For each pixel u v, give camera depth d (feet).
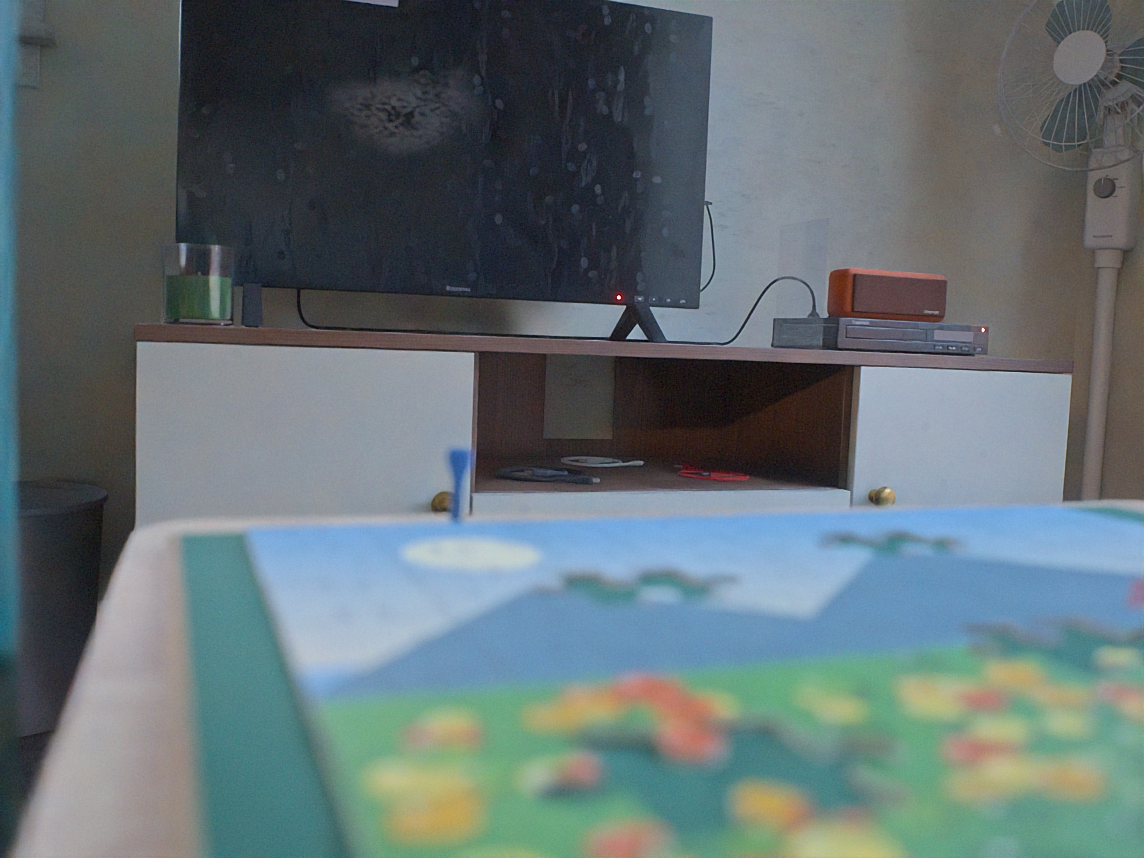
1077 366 6.654
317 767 0.570
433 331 4.873
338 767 0.553
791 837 0.493
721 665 0.759
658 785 0.565
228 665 0.735
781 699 0.690
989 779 0.568
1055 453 5.046
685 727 0.633
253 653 0.765
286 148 4.327
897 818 0.517
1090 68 5.205
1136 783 0.567
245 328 3.764
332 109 4.373
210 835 0.486
